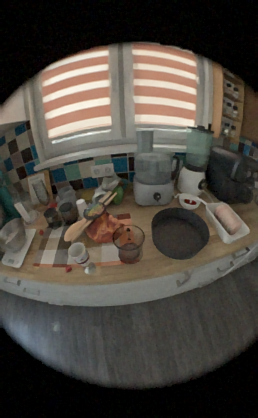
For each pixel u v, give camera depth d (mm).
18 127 364
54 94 329
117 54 234
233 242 402
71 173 673
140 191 532
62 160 549
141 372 420
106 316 855
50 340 551
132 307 931
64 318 779
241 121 442
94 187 766
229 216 408
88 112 465
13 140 401
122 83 398
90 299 603
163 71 328
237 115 420
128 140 653
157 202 568
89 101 421
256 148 648
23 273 308
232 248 381
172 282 530
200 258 370
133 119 550
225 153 477
